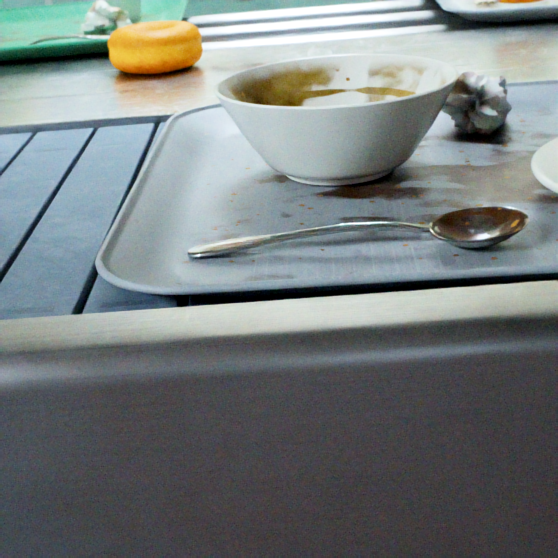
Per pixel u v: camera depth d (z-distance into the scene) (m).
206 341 0.355
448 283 0.440
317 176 0.573
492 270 0.414
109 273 0.442
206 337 0.357
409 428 0.361
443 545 0.382
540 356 0.349
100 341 0.360
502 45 0.944
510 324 0.351
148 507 0.374
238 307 0.378
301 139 0.548
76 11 1.355
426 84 0.619
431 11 1.178
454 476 0.369
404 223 0.481
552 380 0.353
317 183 0.587
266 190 0.590
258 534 0.380
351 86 0.655
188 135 0.696
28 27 1.292
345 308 0.370
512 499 0.374
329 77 0.658
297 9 1.282
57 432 0.360
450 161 0.616
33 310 0.459
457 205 0.540
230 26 1.188
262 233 0.523
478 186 0.567
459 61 0.890
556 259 0.460
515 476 0.370
